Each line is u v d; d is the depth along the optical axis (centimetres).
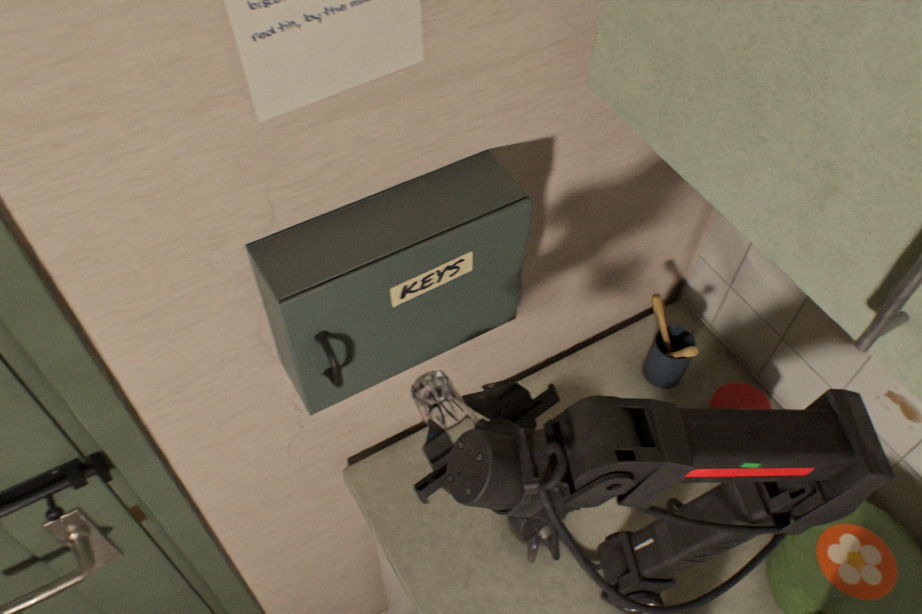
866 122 49.7
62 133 55.7
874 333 51.4
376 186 76.1
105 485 90.0
